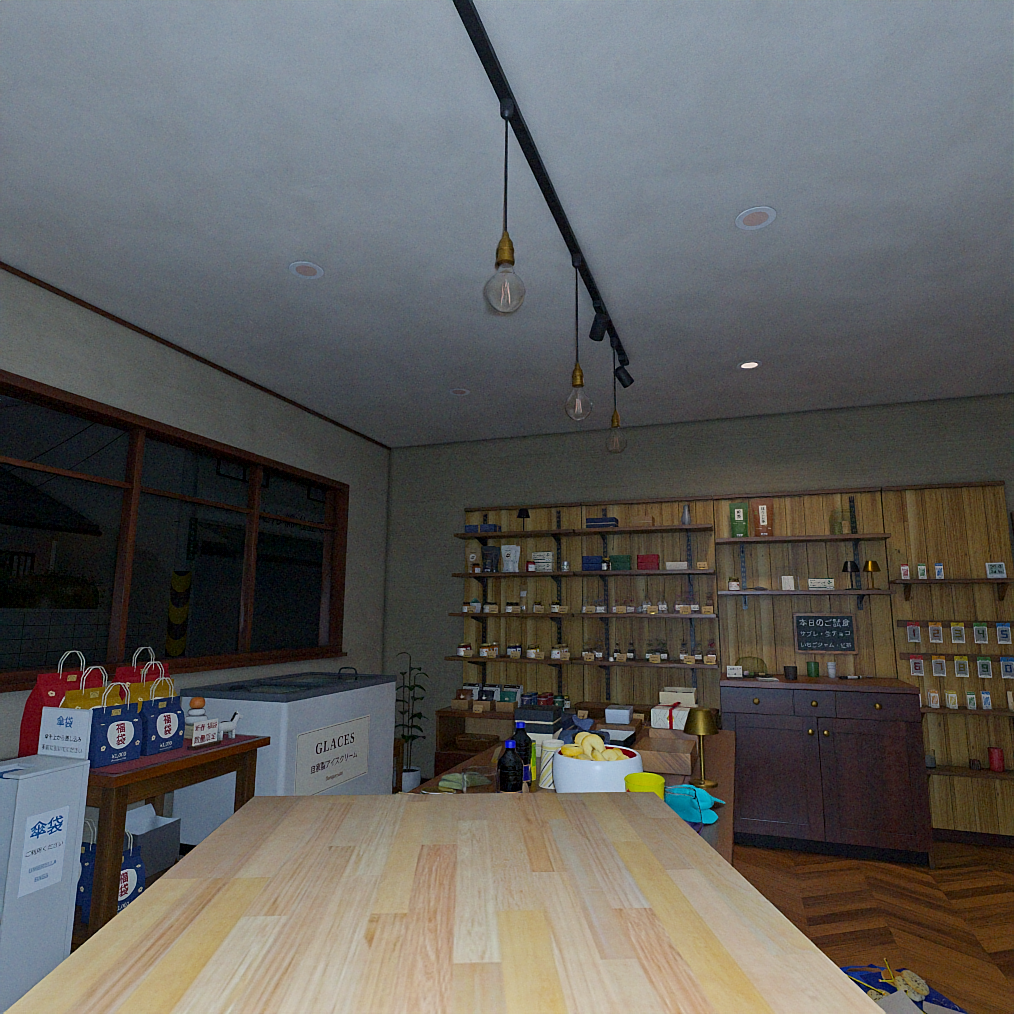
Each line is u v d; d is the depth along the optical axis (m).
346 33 1.461
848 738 3.363
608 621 4.337
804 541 3.942
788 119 1.708
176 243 2.298
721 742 2.361
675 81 1.588
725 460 4.276
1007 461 3.752
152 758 2.317
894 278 2.512
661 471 4.404
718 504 4.224
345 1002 0.490
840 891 2.908
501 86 1.581
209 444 3.354
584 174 1.926
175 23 1.438
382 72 1.566
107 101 1.660
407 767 4.385
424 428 4.590
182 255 2.376
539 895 0.677
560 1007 0.485
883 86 1.600
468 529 4.582
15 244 2.310
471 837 0.851
